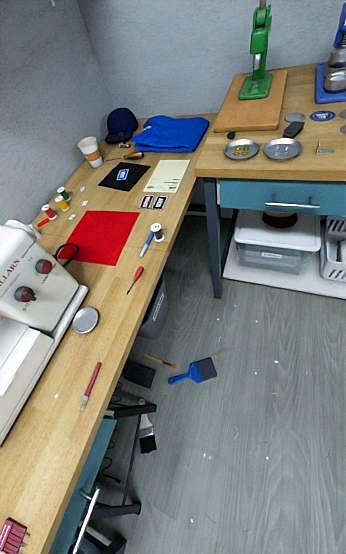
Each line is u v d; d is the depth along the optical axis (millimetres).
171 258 1658
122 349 571
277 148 651
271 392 1080
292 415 1017
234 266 1327
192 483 959
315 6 826
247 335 1249
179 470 990
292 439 972
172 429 1077
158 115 1185
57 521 427
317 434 966
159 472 1000
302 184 637
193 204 1781
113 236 808
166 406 1136
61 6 966
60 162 1075
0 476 472
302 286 1176
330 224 1354
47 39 931
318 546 802
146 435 1072
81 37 1078
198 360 1228
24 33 849
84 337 611
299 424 995
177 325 1364
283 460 942
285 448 961
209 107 1194
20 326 561
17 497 447
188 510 918
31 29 869
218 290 1317
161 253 721
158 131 1115
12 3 798
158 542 887
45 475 457
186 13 946
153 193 903
